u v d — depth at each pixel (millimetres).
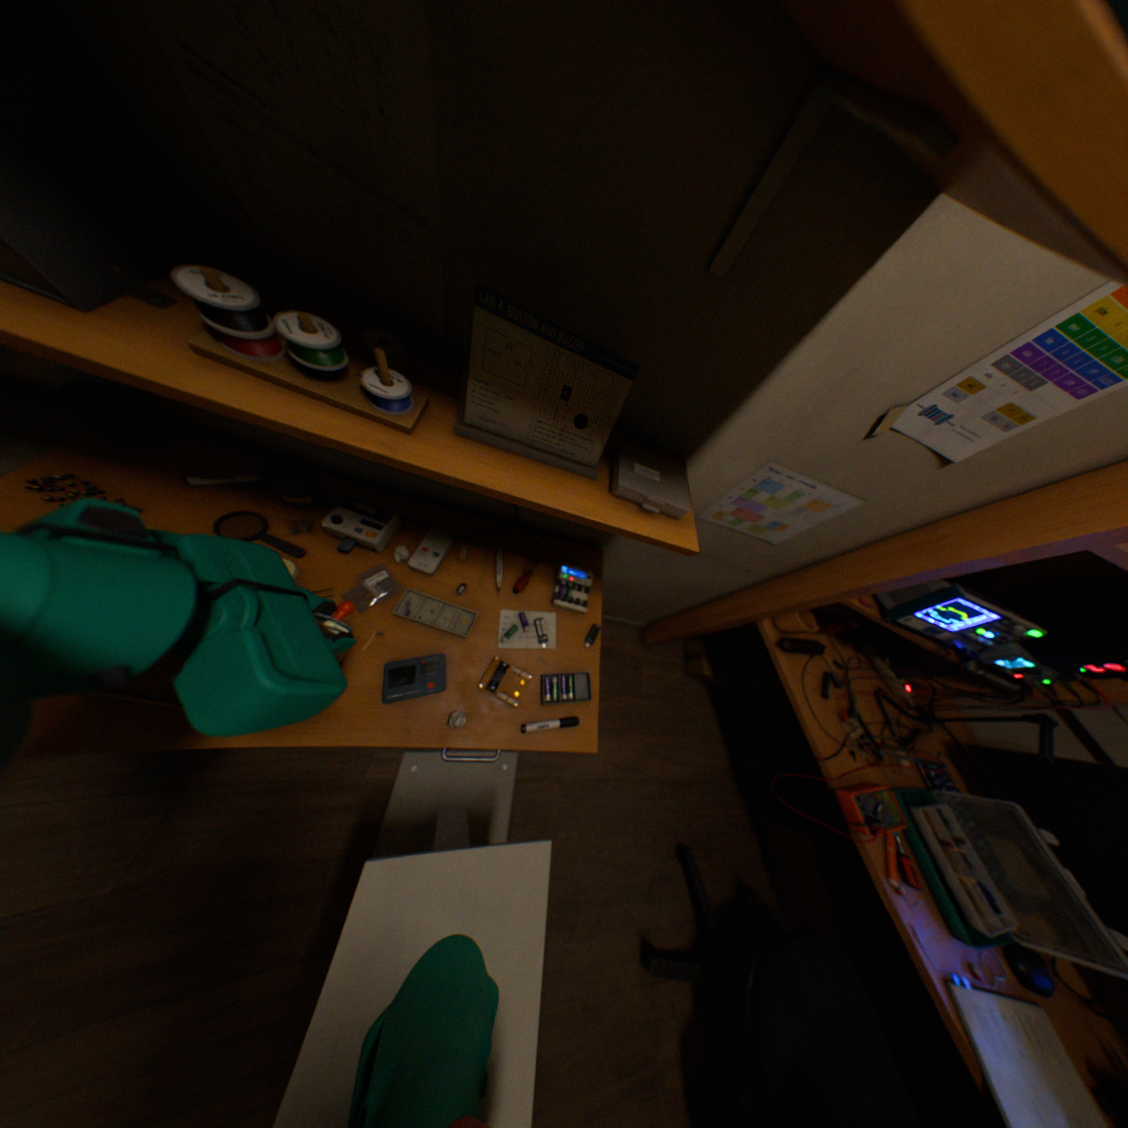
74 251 281
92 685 183
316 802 978
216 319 289
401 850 992
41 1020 752
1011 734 1239
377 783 1044
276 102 287
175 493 577
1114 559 574
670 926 1194
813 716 972
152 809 879
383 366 320
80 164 280
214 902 854
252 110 293
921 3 124
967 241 326
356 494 698
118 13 273
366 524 622
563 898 1104
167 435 614
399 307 402
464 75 263
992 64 133
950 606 784
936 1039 1303
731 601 1172
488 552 762
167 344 304
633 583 1178
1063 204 162
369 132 291
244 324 295
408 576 663
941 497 638
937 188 295
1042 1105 730
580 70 256
